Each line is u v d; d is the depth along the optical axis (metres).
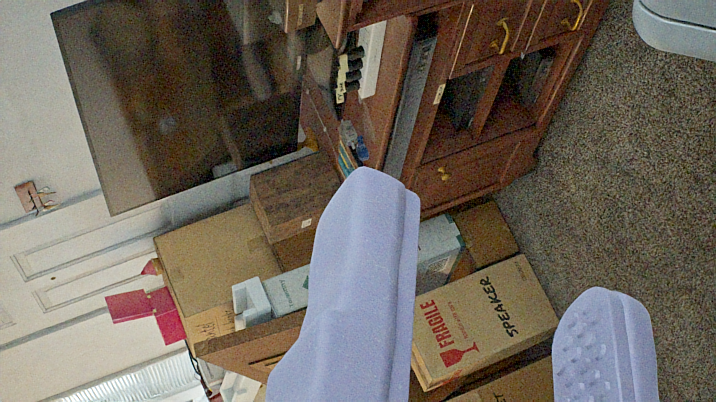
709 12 0.727
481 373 3.699
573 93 2.717
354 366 0.132
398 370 0.136
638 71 2.369
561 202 3.025
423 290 3.685
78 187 3.070
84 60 2.086
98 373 4.724
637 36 2.313
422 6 1.946
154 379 5.258
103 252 3.578
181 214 3.570
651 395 0.161
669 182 2.405
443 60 2.236
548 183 3.063
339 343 0.133
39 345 4.086
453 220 3.471
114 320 3.514
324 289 0.151
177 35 2.159
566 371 0.176
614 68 2.465
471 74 2.468
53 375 4.485
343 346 0.133
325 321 0.135
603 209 2.783
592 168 2.762
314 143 3.004
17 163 2.788
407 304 0.146
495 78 2.463
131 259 3.734
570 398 0.171
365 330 0.137
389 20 2.056
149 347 4.697
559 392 0.175
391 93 2.208
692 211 2.347
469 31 2.097
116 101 2.283
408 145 2.656
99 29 2.015
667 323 2.645
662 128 2.361
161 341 4.692
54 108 2.633
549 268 3.272
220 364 3.422
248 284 3.305
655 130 2.382
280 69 2.478
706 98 2.141
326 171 2.898
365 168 0.165
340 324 0.136
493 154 2.807
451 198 2.981
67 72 2.093
